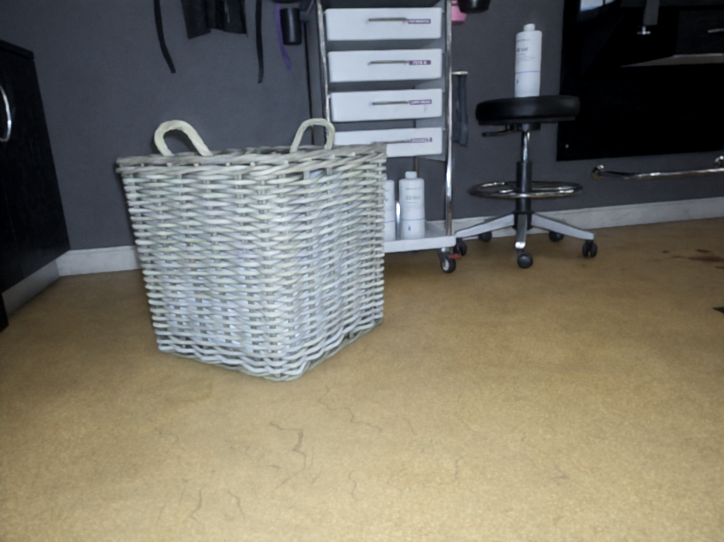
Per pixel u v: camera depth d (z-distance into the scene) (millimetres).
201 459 817
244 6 1847
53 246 1781
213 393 1025
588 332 1228
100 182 1955
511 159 2239
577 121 2236
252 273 1009
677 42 1908
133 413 965
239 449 838
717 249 1908
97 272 2014
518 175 1934
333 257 1131
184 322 1199
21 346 1315
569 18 2096
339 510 693
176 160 1022
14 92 1603
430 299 1515
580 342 1175
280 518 684
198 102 1954
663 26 1952
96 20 1831
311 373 1088
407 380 1038
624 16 1970
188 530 672
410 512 683
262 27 1935
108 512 712
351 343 1230
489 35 2099
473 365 1088
